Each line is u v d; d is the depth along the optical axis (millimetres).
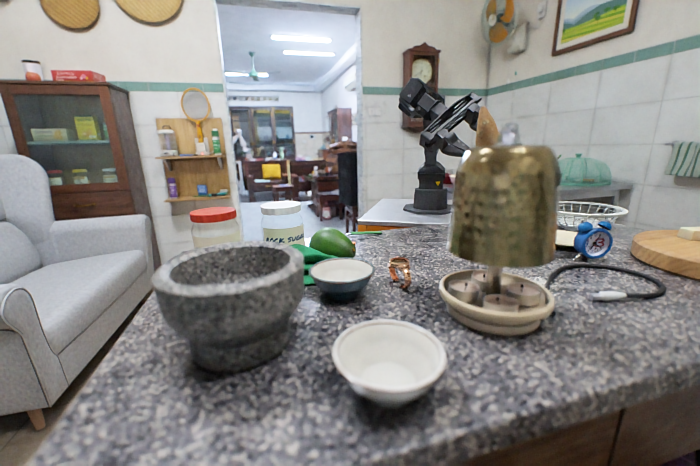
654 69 1904
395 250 681
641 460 387
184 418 269
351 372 294
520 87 2859
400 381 296
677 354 330
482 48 3148
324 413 270
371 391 248
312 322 410
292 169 6684
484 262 354
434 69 2983
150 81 2475
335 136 8817
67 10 2239
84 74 2098
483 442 257
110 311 1640
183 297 277
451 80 3143
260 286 290
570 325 387
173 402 286
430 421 259
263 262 412
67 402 1370
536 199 327
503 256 343
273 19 5224
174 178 2595
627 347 344
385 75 2955
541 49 2621
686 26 1749
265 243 410
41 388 1153
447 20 2985
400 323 330
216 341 299
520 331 369
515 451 314
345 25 5573
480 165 344
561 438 330
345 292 447
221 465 228
